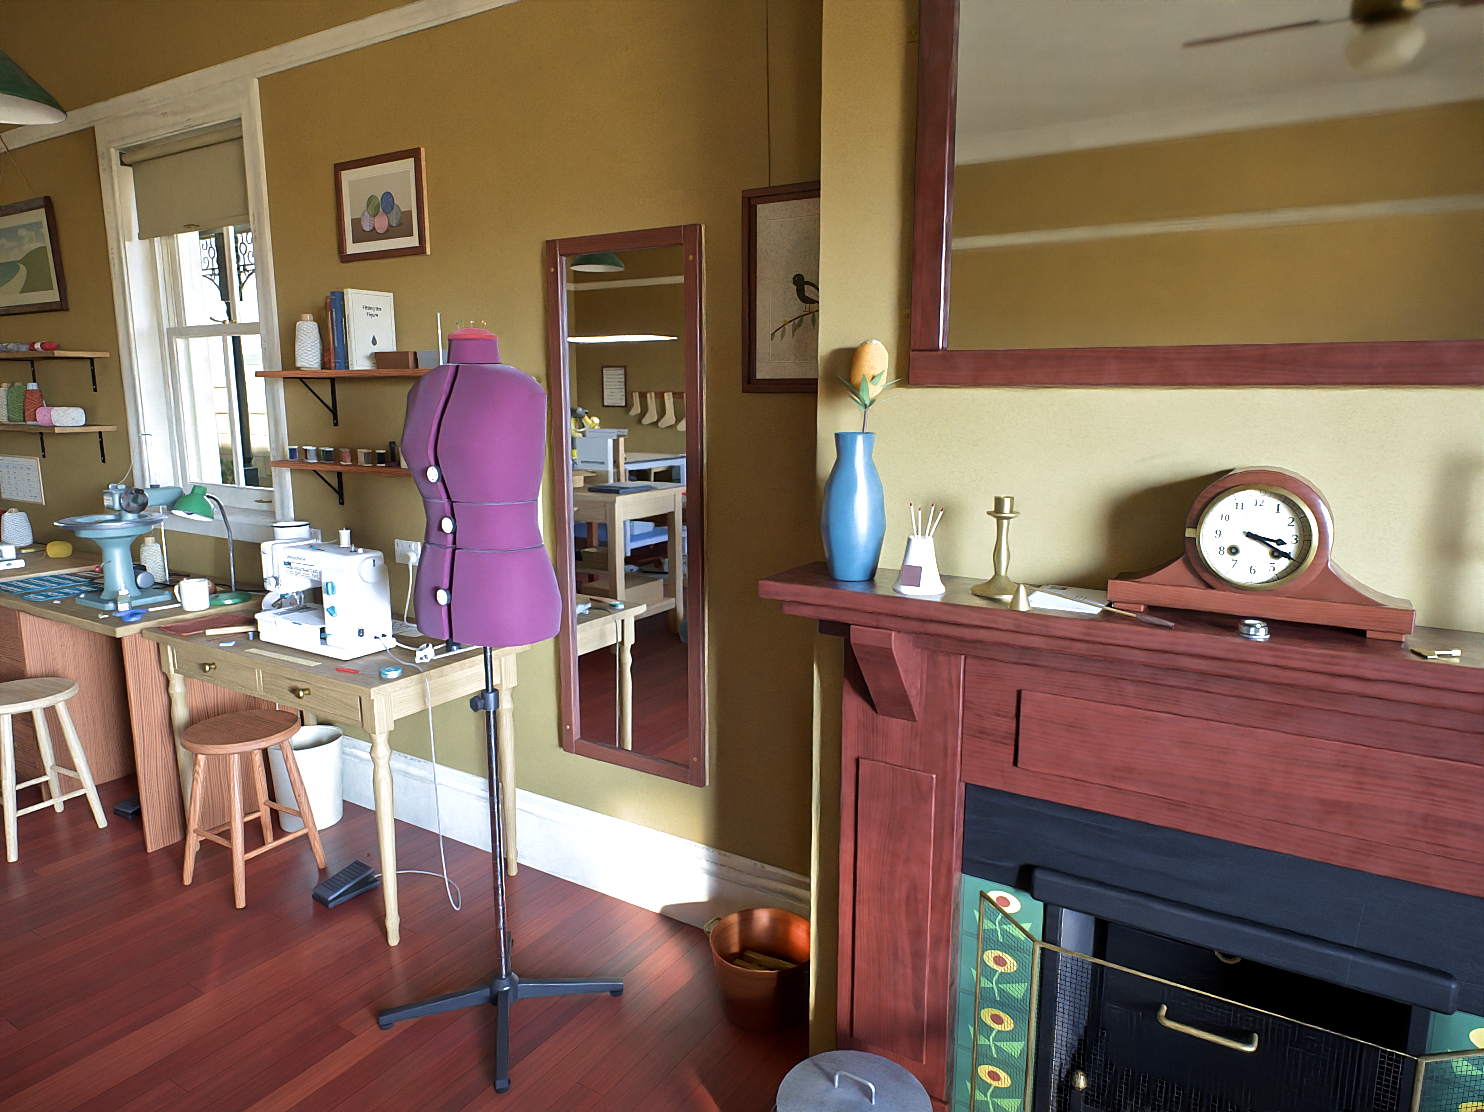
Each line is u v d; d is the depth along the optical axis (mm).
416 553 3028
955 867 1691
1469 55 1194
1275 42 1299
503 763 2820
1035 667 1565
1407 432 1294
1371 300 1284
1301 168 1304
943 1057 1754
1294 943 1418
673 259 2341
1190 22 1349
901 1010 1778
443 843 3095
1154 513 1480
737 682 2445
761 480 2318
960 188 1554
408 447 1980
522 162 2572
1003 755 1617
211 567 3704
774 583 1610
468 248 2725
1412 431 1291
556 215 2536
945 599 1474
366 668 2505
